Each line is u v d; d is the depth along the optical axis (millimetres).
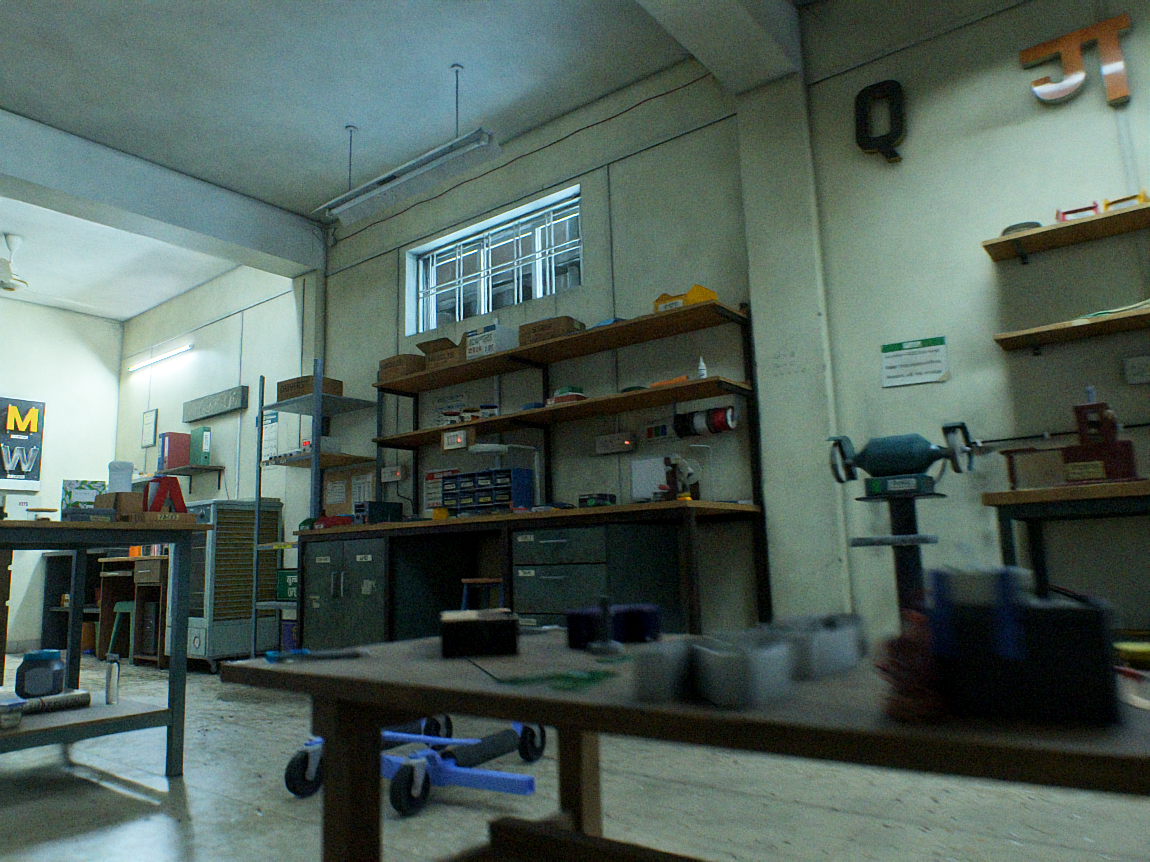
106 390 7432
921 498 2698
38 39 3552
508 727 3142
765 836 1823
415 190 4151
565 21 3583
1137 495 2082
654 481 3597
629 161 4034
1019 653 665
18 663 5814
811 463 3189
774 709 747
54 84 3891
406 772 2062
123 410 7409
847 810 1985
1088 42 2775
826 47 3434
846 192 3308
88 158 4395
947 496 2935
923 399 3027
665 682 809
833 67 3404
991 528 2832
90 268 6280
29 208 5207
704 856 1714
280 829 1970
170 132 4373
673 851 1750
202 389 6505
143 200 4616
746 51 3277
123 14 3419
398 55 3784
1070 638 644
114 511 2460
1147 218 2554
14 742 2175
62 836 1938
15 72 3780
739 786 2231
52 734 2252
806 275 3292
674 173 3855
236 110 4188
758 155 3492
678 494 3055
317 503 4542
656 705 788
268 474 5752
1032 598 2727
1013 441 2820
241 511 5237
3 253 5917
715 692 787
